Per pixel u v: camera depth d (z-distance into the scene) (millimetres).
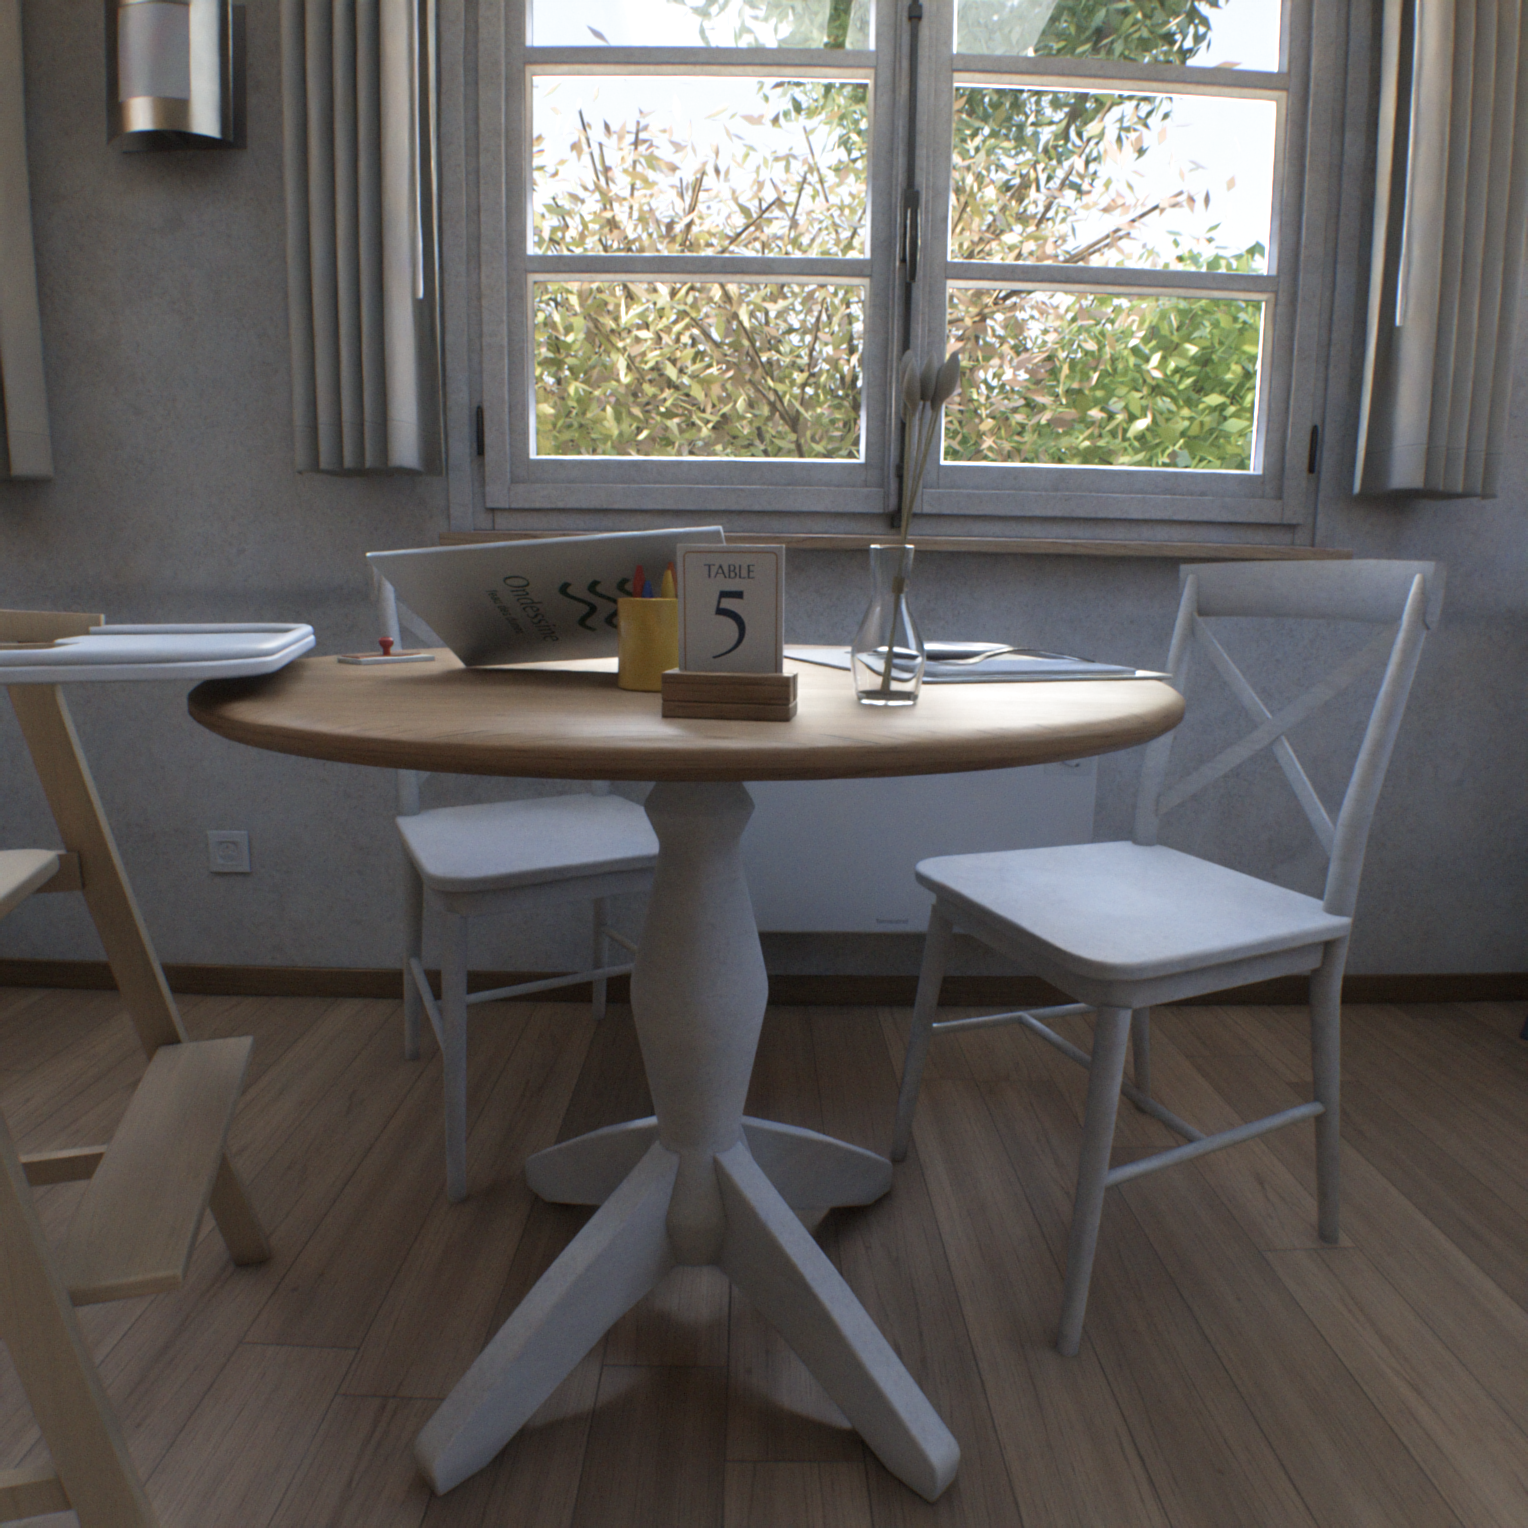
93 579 1748
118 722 1797
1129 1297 1098
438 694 694
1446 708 1813
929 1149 1406
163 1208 746
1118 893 1169
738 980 953
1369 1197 1278
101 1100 1475
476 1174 1325
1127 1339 1032
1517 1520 792
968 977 1892
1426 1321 1043
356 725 549
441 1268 1133
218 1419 900
